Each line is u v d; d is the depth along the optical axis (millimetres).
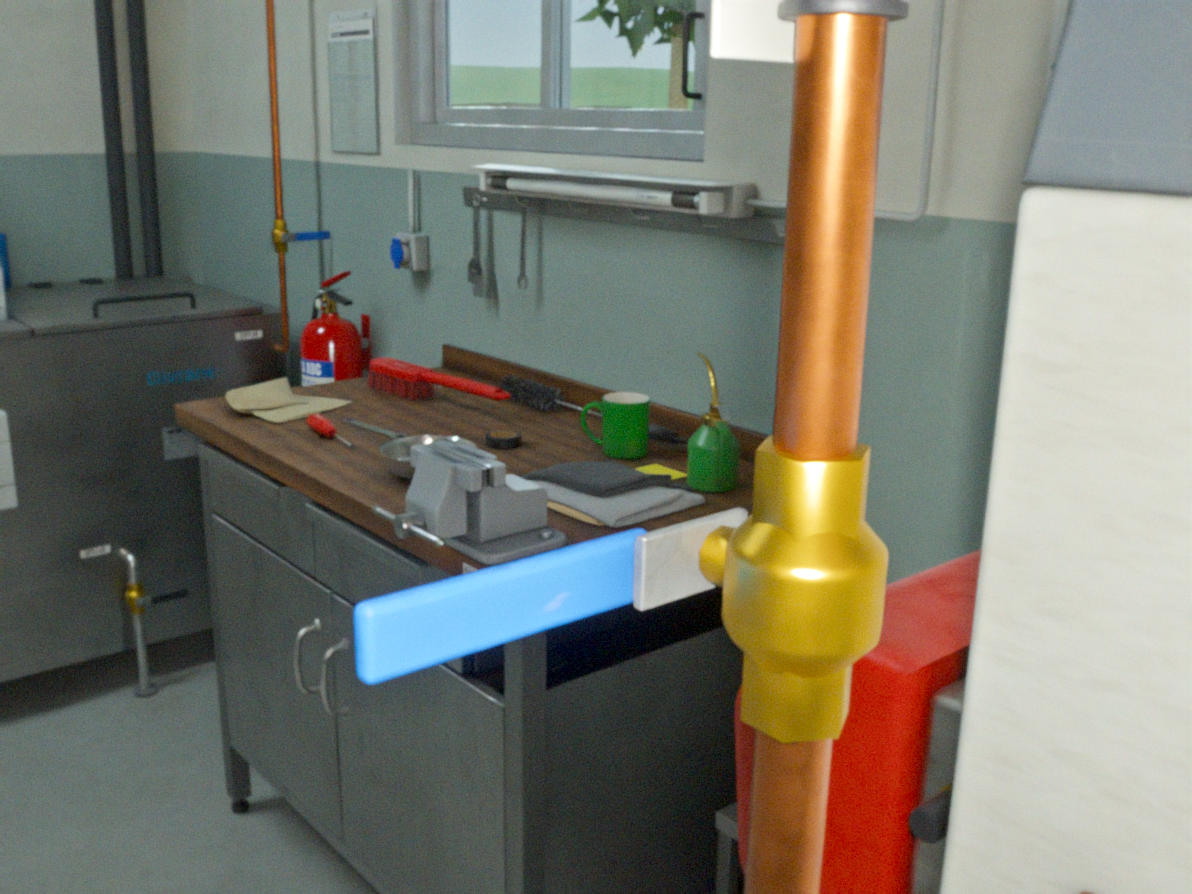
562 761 1652
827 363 299
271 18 2800
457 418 2188
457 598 297
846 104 281
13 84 3227
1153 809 487
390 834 1894
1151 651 477
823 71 281
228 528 2223
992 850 554
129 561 2882
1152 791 486
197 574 3067
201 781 2596
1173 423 455
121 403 2842
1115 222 460
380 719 1852
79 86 3338
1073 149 469
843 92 281
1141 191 455
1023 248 493
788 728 322
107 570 2910
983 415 1622
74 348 2743
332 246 3000
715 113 1915
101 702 2930
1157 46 436
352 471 1856
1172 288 447
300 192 3091
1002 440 515
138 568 2900
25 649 2822
